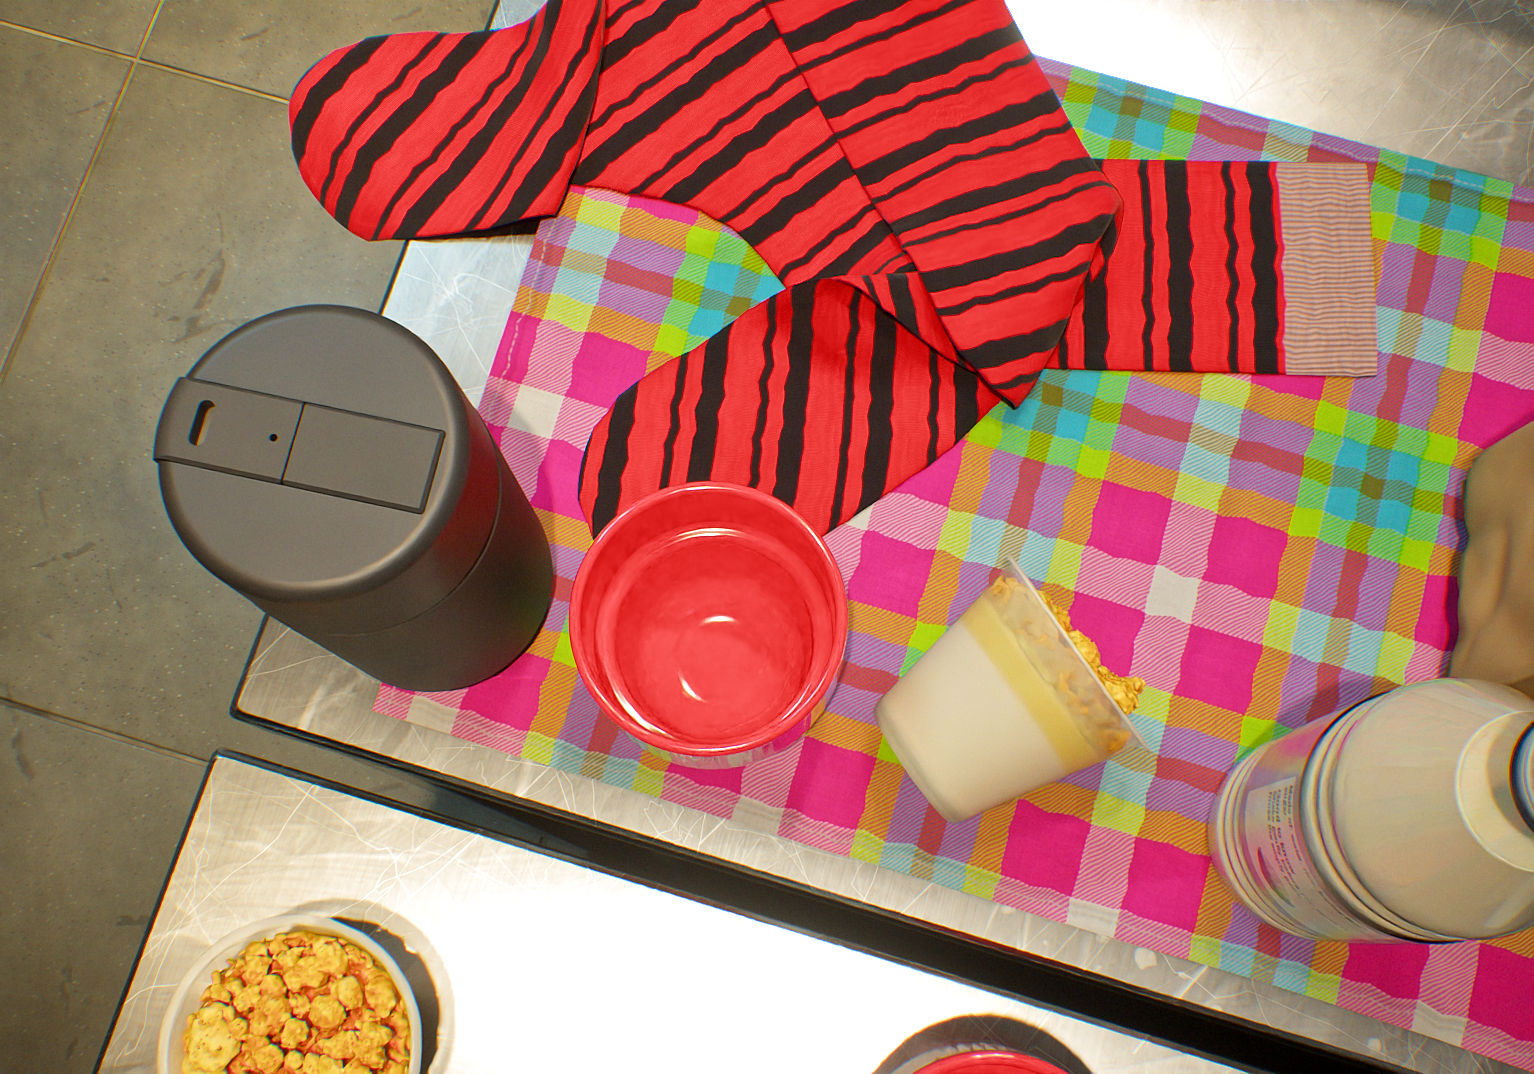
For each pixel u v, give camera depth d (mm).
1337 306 593
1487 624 521
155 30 1591
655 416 585
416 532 411
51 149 1564
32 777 1432
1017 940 547
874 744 561
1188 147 609
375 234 612
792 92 613
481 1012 544
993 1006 543
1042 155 603
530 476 584
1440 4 623
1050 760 510
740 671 561
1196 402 587
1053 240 579
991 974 1388
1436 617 569
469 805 913
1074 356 589
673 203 606
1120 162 606
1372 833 405
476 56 618
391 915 551
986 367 567
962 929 548
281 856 556
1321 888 445
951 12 618
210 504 412
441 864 555
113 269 1537
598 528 577
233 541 410
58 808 1426
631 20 620
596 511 578
